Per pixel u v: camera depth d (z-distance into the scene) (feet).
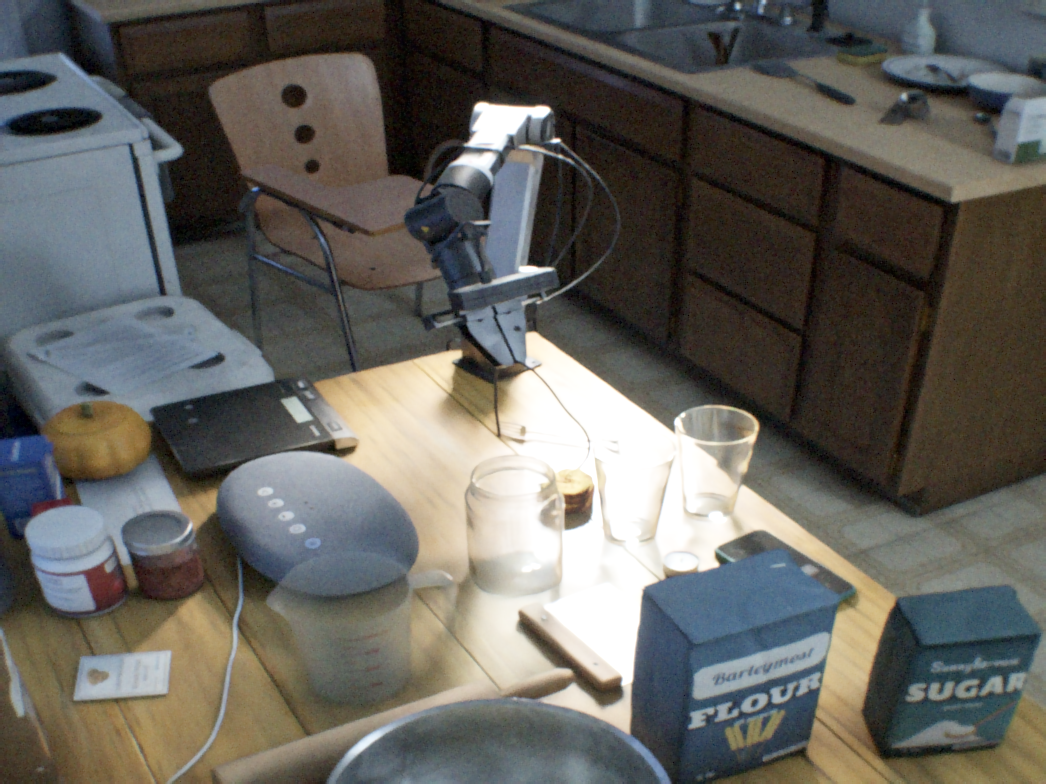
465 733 3.682
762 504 5.058
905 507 8.883
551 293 12.105
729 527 4.929
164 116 12.257
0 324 8.314
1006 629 3.527
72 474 5.179
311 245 10.021
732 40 10.498
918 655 3.544
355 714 4.077
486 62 11.517
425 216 4.925
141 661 4.292
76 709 4.103
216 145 12.677
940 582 8.202
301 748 3.724
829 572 4.614
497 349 4.960
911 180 7.282
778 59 9.332
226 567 4.767
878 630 4.376
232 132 9.756
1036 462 9.126
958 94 8.565
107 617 4.518
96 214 8.166
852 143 7.648
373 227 8.313
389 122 13.346
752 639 3.419
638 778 3.486
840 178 7.942
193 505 5.127
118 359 7.719
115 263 8.433
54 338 8.141
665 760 3.688
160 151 8.202
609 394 5.841
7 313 8.291
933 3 9.366
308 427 5.485
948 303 7.597
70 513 4.455
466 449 5.458
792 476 9.327
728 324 9.498
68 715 4.078
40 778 3.583
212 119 12.494
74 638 4.418
